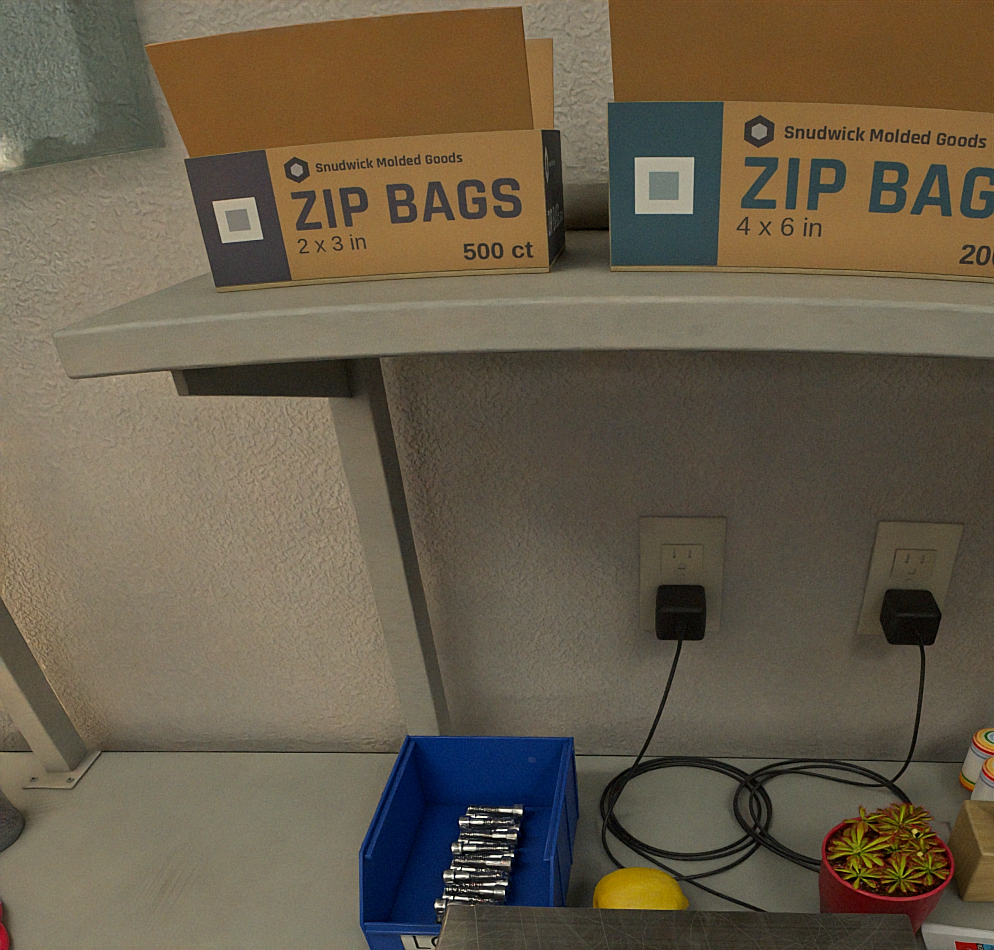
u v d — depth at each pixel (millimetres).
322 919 684
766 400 612
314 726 867
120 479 669
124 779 824
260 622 774
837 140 307
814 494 665
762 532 692
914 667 785
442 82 290
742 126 306
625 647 783
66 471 663
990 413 608
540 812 769
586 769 824
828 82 289
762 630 763
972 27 263
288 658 804
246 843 752
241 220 332
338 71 283
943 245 333
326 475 666
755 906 690
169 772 831
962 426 617
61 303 562
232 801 796
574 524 694
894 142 305
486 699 834
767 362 591
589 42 446
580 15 435
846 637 764
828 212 328
